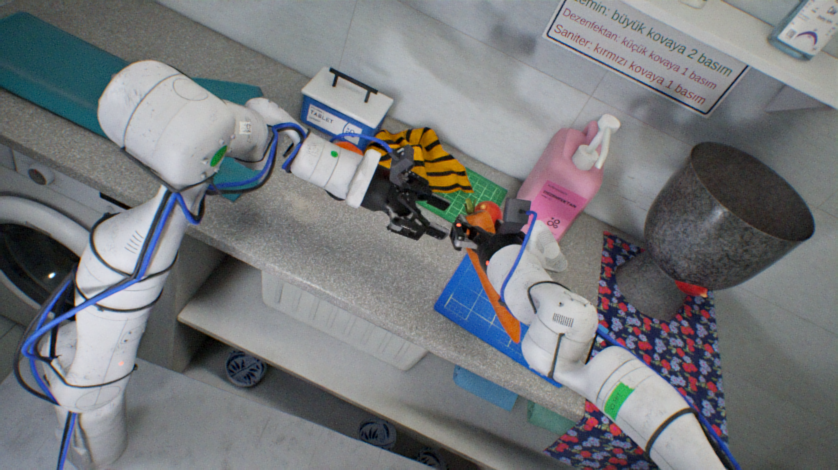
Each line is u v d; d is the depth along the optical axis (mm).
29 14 1350
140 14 1495
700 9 1073
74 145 1149
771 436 1925
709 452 542
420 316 1157
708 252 1167
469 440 1463
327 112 1379
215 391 1115
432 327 1149
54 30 1335
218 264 1548
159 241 606
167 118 520
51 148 1126
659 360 1298
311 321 1497
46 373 808
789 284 1534
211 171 578
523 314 763
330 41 1480
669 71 1276
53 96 1181
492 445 1475
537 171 1373
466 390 1546
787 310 1588
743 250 1132
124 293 642
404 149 892
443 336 1143
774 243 1108
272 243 1153
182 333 1528
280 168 1298
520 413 1566
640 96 1334
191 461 1020
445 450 1816
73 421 800
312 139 876
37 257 1569
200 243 1334
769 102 1254
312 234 1203
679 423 566
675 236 1207
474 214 983
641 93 1329
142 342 1600
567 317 667
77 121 1176
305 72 1561
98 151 1159
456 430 1469
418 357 1447
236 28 1538
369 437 1746
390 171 898
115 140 542
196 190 580
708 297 1505
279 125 830
